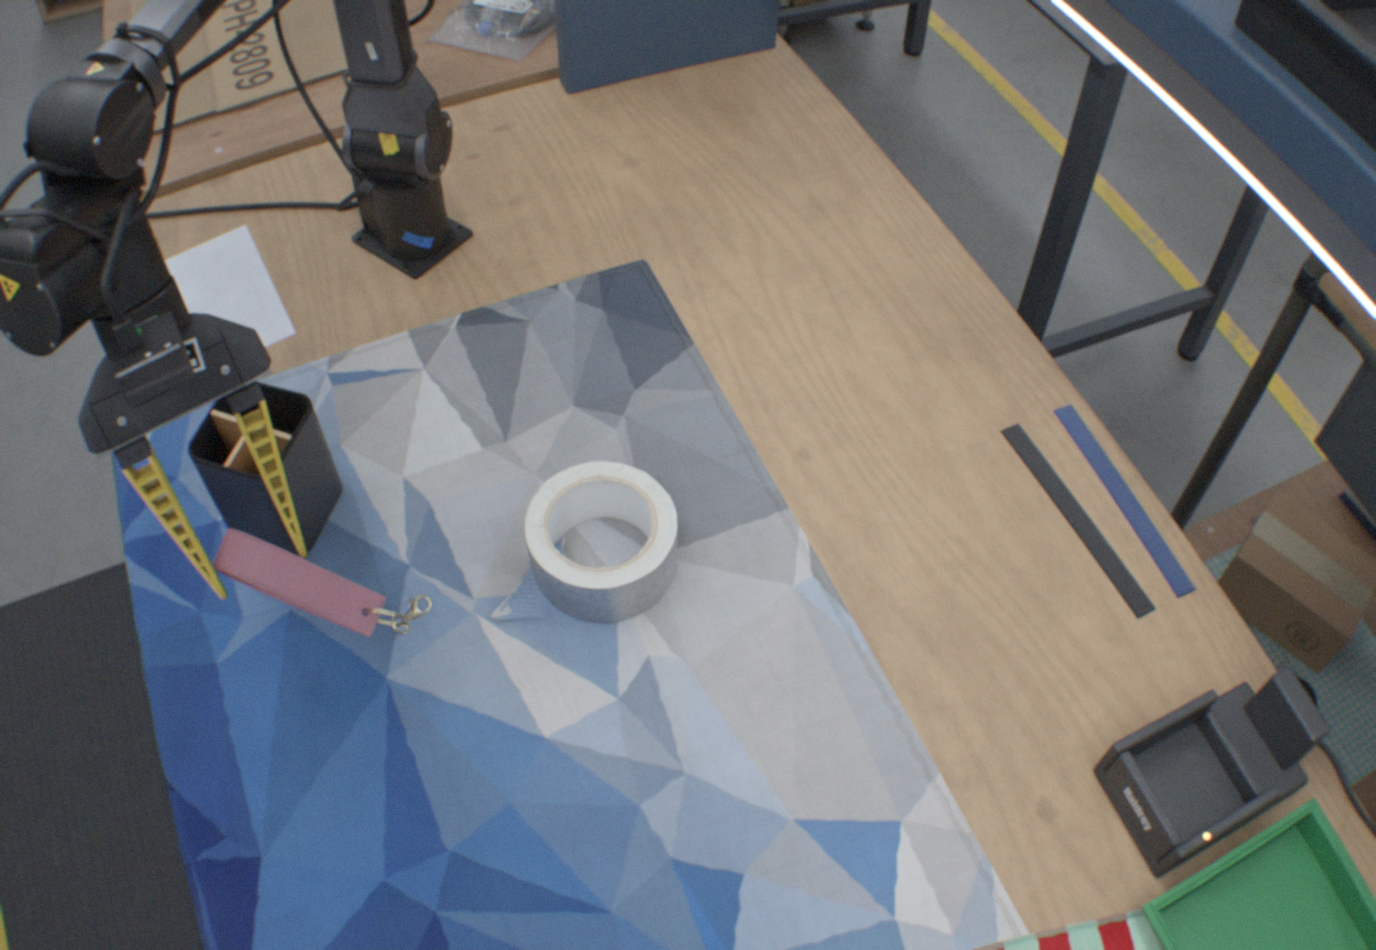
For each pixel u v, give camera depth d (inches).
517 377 38.10
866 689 31.71
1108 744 30.72
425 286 40.63
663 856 28.81
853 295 40.65
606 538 34.49
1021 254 90.87
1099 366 83.92
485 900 27.95
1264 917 27.33
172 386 25.64
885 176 44.66
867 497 35.56
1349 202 12.60
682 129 46.15
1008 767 30.36
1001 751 30.64
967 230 92.33
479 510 34.99
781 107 47.22
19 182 20.87
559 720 31.02
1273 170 14.95
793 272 41.27
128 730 64.62
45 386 81.34
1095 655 32.39
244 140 46.02
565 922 27.69
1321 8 12.17
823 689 31.71
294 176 44.45
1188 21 14.13
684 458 36.27
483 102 47.25
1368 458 47.55
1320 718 28.16
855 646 32.51
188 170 44.91
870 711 31.32
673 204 43.34
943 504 35.46
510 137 45.77
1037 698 31.59
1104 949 27.17
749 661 32.19
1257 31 13.46
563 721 31.00
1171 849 27.20
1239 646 32.52
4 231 20.72
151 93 22.64
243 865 28.09
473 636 32.46
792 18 98.57
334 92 47.94
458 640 32.37
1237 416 50.65
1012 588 33.71
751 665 32.12
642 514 33.89
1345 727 54.97
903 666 32.18
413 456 36.14
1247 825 29.12
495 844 28.86
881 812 29.58
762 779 30.12
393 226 39.85
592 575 31.43
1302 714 28.25
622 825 29.29
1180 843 27.04
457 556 34.01
